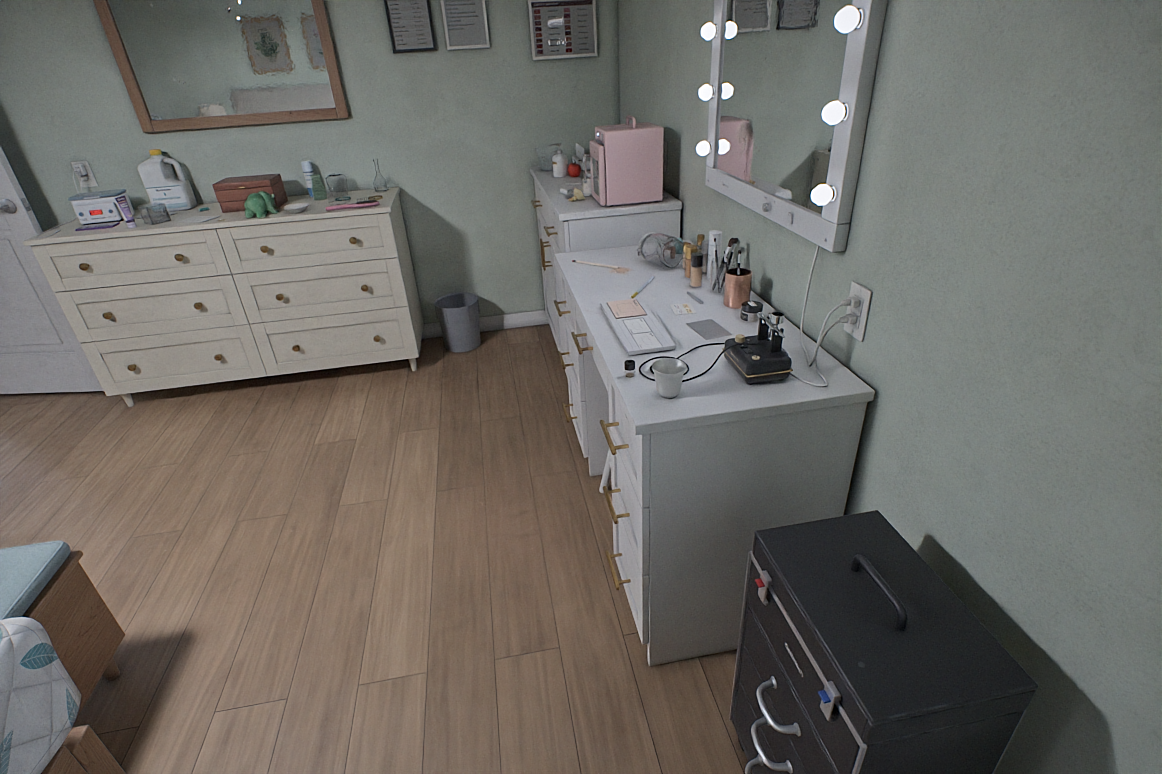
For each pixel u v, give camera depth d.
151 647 1.727
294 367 2.969
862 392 1.256
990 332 0.960
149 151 2.752
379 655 1.663
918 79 1.041
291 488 2.338
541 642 1.672
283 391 3.033
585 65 2.977
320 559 1.996
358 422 2.736
